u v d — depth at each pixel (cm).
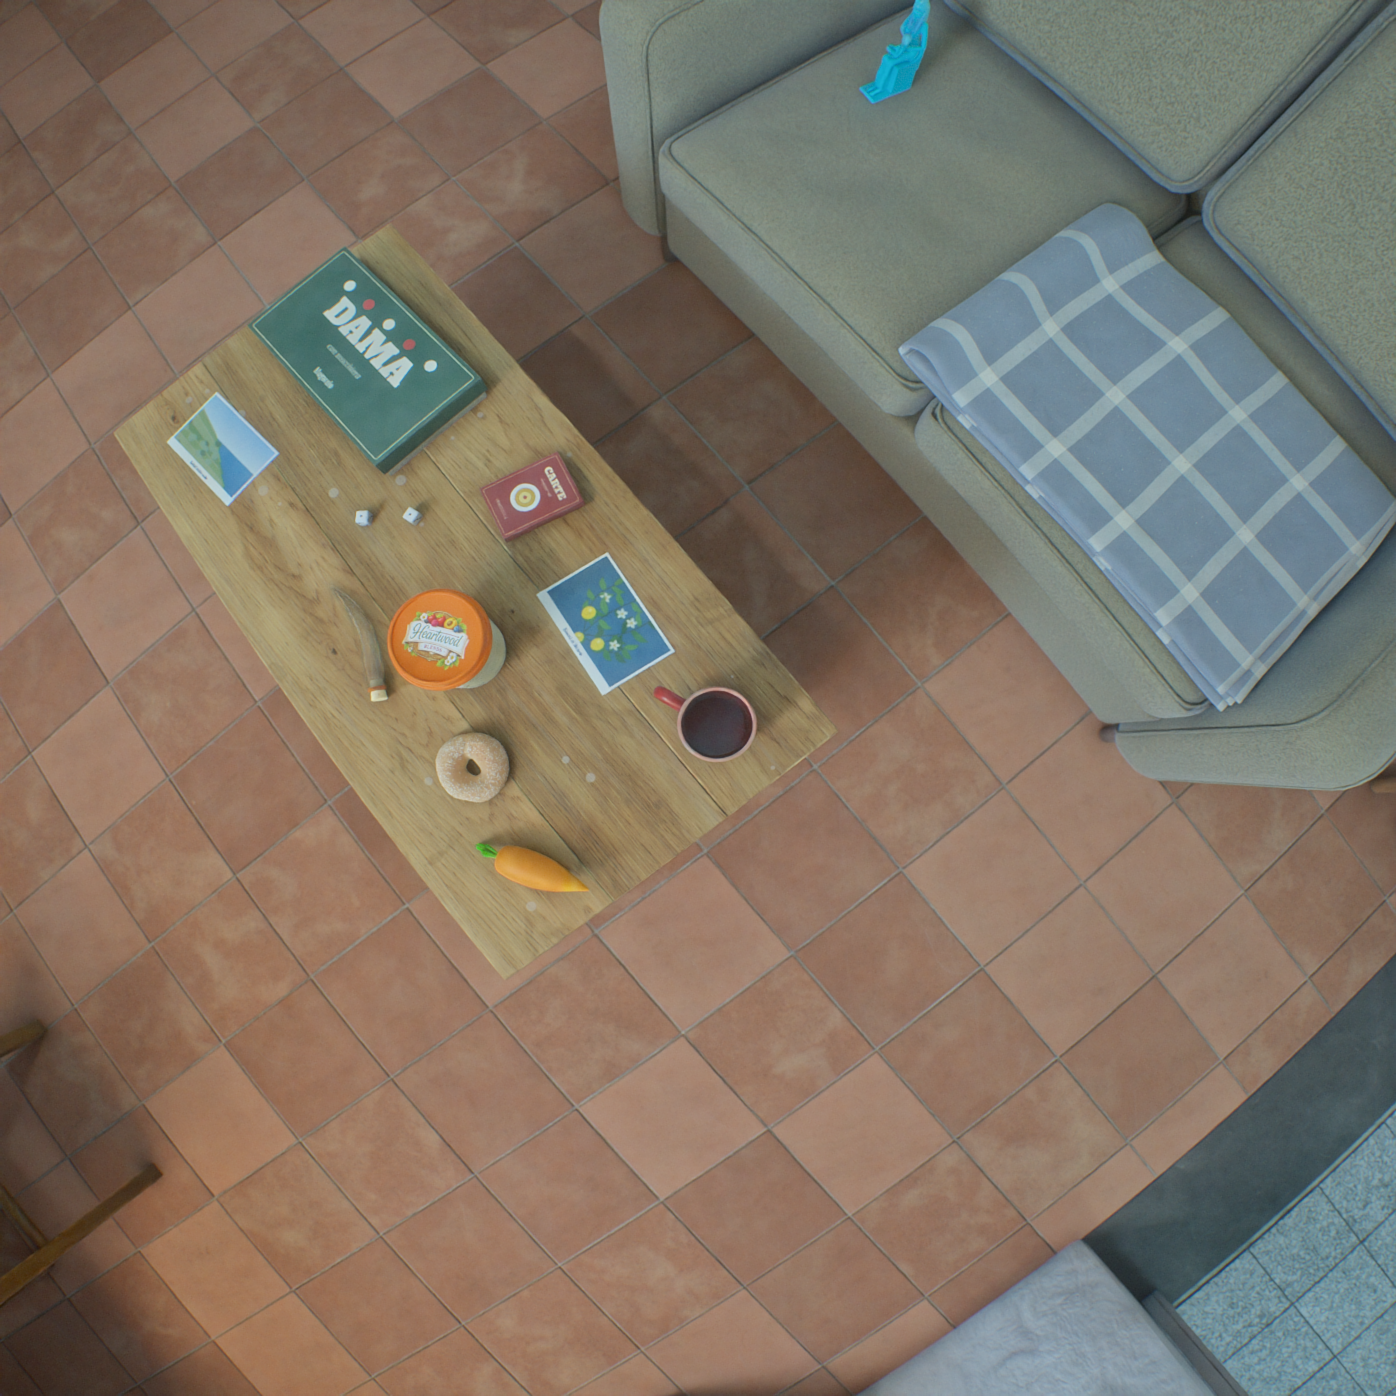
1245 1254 117.9
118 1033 126.2
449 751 82.0
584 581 86.3
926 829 127.9
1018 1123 122.1
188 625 134.1
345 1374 118.6
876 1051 124.2
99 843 130.0
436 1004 126.2
